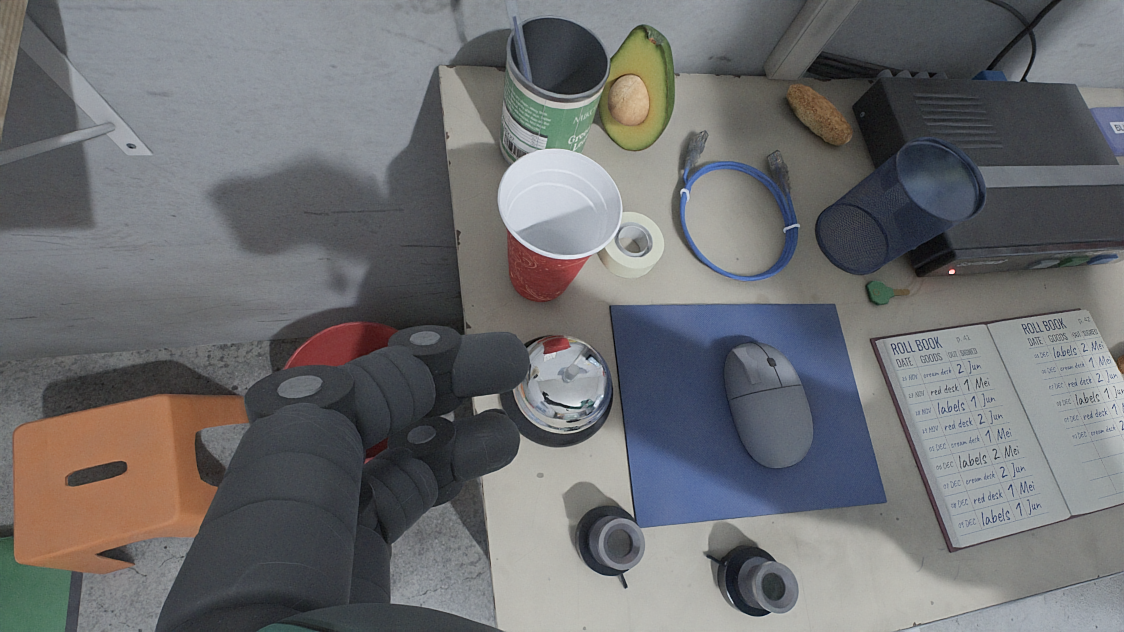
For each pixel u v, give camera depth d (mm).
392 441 138
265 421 96
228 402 964
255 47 419
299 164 563
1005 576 401
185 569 67
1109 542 429
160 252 691
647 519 359
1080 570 416
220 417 925
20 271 684
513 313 391
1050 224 471
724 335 417
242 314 926
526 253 311
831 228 479
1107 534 431
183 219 628
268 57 430
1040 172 488
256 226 665
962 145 480
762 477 385
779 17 469
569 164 322
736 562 352
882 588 379
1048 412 448
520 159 306
